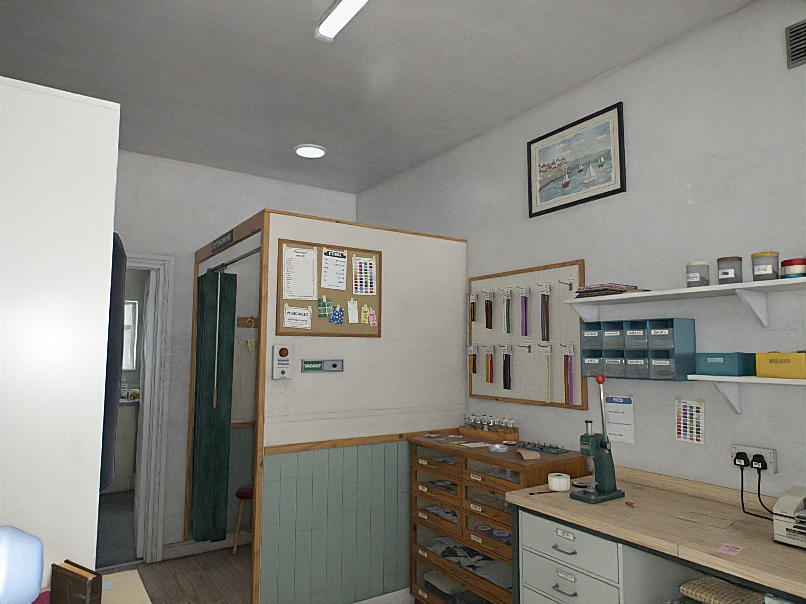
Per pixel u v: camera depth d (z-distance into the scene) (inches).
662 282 93.33
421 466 118.07
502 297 121.67
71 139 52.83
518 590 86.19
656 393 93.13
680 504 81.60
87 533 51.26
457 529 107.09
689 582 77.13
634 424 96.23
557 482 88.88
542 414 113.80
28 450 49.16
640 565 73.79
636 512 77.40
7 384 48.63
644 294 85.81
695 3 84.09
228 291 146.45
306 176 168.65
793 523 63.71
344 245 117.48
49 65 103.49
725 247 85.00
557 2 84.03
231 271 161.71
